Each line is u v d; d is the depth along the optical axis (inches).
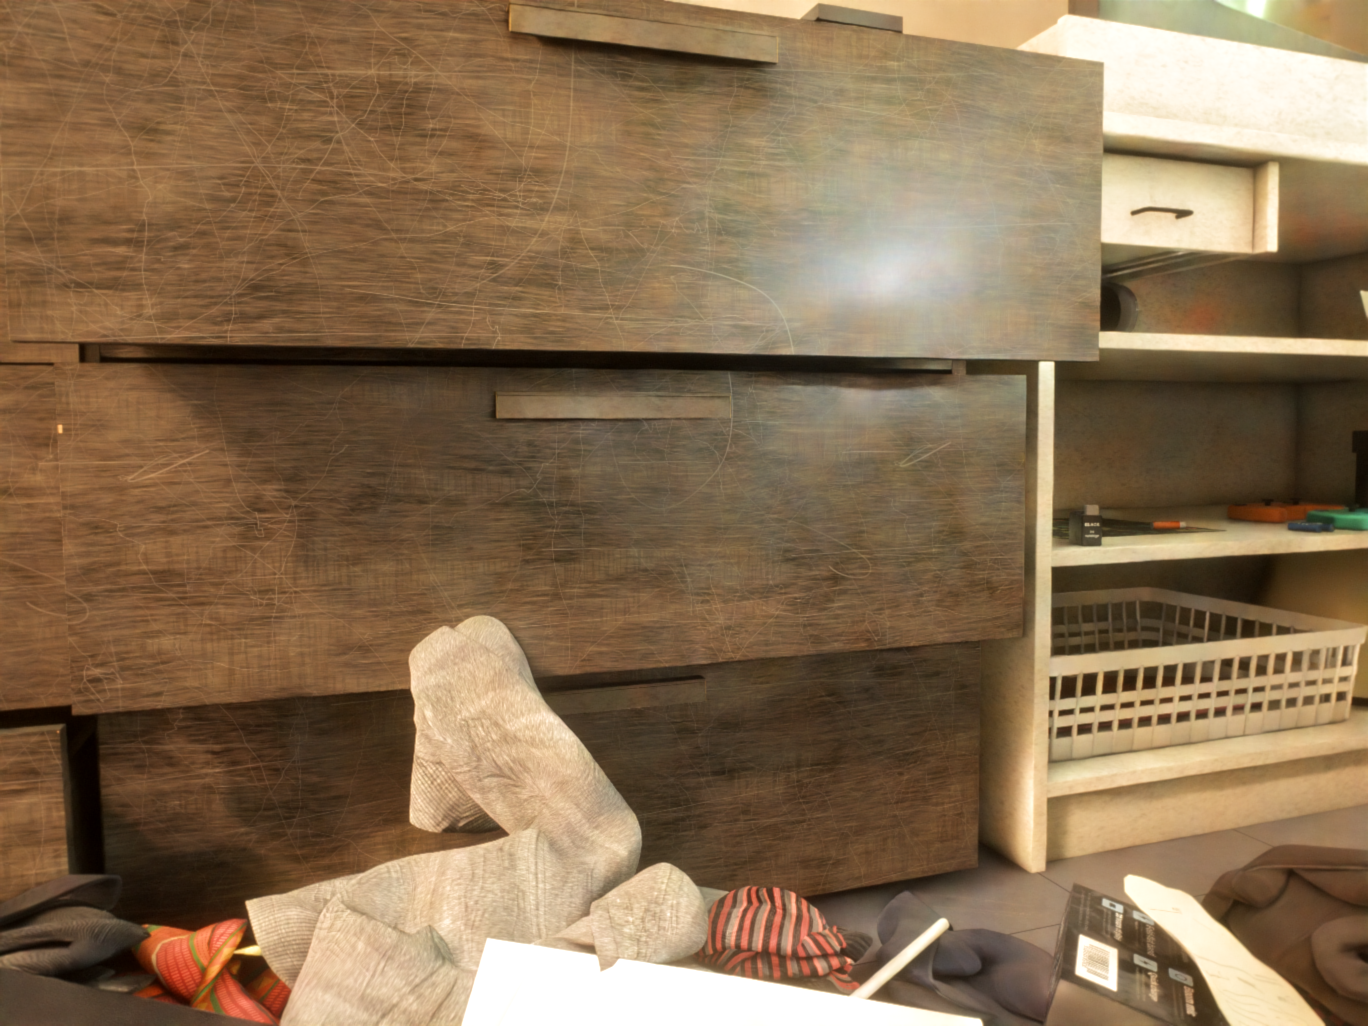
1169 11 47.75
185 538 29.38
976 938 33.64
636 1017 23.11
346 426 30.63
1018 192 33.11
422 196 27.14
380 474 31.03
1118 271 53.80
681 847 37.99
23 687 29.47
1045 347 33.87
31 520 29.28
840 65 30.77
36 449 29.21
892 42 31.28
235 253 25.76
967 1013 28.45
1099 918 31.72
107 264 24.85
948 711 41.41
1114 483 68.66
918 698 40.91
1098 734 47.00
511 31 26.98
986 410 37.87
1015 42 65.85
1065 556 43.33
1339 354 47.78
